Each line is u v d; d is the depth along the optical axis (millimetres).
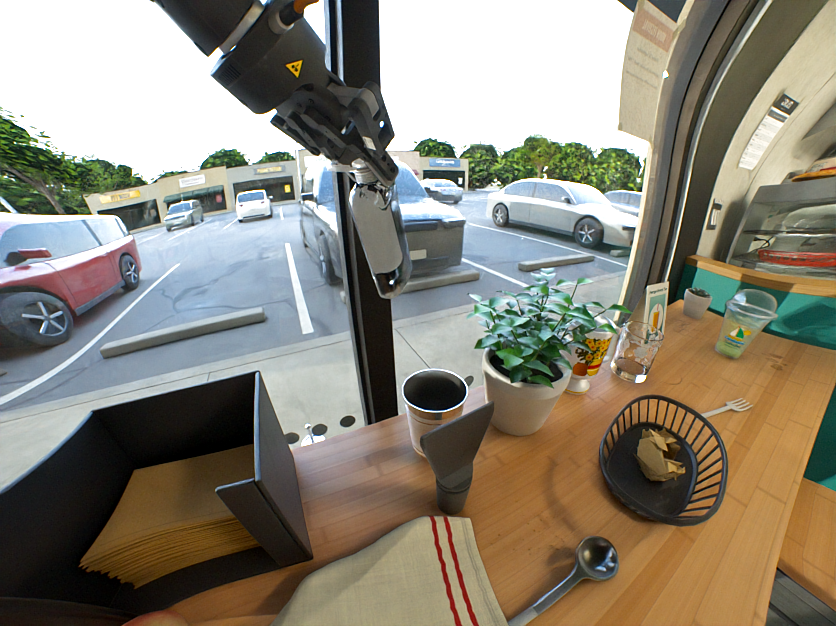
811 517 437
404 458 359
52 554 161
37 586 155
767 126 814
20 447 1265
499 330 287
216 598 194
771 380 431
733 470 281
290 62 138
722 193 881
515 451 362
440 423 304
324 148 241
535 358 344
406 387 340
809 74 768
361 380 531
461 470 269
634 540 232
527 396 330
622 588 196
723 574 198
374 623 179
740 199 1022
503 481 323
